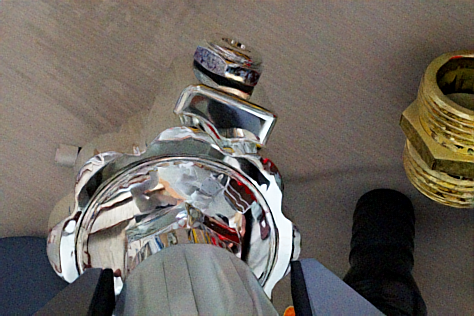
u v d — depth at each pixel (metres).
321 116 0.313
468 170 0.273
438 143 0.275
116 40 0.305
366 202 0.327
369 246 0.312
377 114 0.309
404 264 0.308
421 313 0.294
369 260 0.305
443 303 0.364
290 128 0.319
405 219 0.321
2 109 0.333
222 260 0.182
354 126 0.314
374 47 0.292
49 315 0.168
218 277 0.176
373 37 0.290
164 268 0.179
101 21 0.301
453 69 0.285
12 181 0.356
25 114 0.333
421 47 0.290
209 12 0.293
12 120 0.335
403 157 0.295
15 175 0.353
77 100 0.325
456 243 0.342
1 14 0.305
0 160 0.349
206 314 0.166
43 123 0.334
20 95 0.327
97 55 0.311
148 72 0.312
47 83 0.322
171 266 0.179
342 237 0.349
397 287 0.294
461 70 0.286
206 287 0.174
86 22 0.302
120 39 0.305
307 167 0.329
